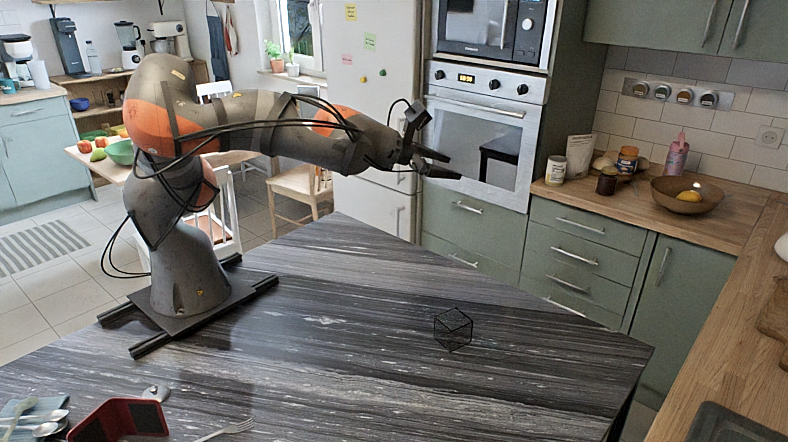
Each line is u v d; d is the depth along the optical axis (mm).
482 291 1633
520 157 2094
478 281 1684
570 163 2103
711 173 2171
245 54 4185
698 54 2048
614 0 1886
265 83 4142
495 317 1516
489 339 1428
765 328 1253
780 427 1010
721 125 2083
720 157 2127
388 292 1627
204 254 1455
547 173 2072
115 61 4302
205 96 4807
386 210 2677
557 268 2195
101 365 1334
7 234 3548
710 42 1733
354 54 2425
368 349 1391
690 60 2074
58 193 3789
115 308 1502
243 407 1211
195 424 1167
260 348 1393
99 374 1306
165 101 961
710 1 1692
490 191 2260
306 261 1792
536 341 1421
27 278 3065
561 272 2188
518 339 1429
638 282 1967
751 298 1393
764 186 2058
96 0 3865
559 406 1216
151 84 963
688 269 1820
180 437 1135
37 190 3678
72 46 3912
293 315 1522
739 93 2002
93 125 4327
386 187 2630
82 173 3871
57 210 3879
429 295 1613
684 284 1849
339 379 1292
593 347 1400
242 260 1788
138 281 3039
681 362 1966
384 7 2203
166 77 978
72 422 1171
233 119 1008
